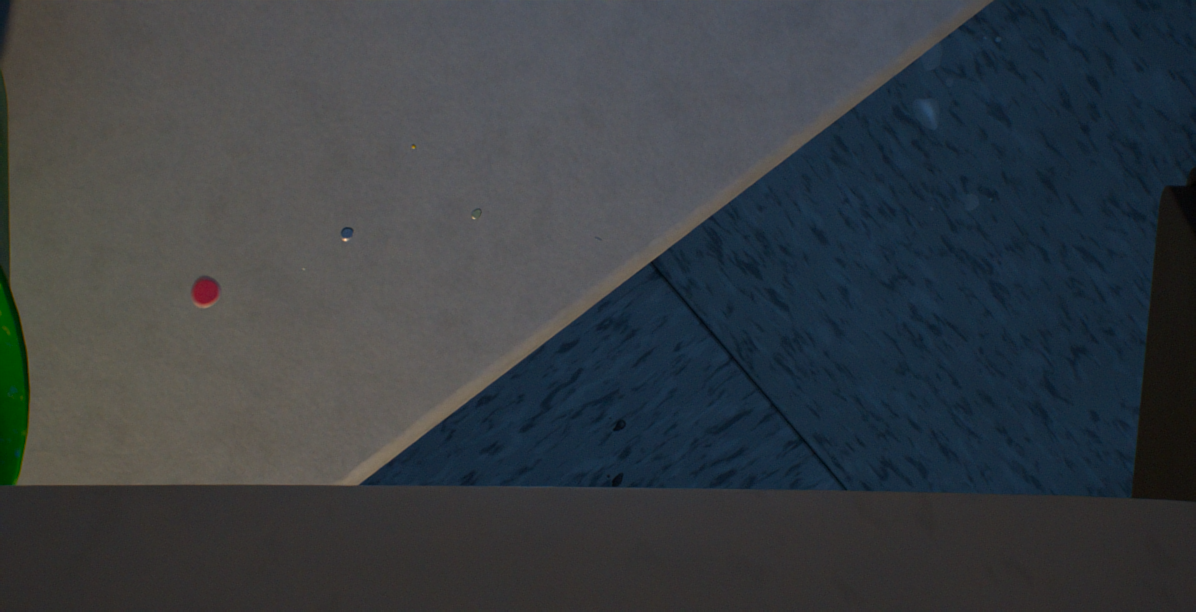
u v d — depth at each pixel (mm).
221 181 487
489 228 491
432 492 163
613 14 478
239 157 485
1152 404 226
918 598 149
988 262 1470
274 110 483
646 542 155
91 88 481
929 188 1455
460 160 486
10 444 388
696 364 1486
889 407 1497
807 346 1484
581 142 486
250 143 485
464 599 147
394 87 482
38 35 477
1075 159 1451
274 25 477
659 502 162
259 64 480
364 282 494
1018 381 1493
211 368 499
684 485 1510
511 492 163
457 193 489
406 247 492
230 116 483
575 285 495
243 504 160
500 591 148
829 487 1512
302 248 491
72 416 502
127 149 485
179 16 477
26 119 482
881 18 479
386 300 495
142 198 488
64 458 504
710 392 1492
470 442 1499
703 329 1480
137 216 489
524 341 498
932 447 1506
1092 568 154
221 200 488
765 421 1498
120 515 158
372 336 497
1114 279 1474
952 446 1506
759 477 1510
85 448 504
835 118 486
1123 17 1425
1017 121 1443
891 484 1513
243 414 502
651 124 485
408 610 146
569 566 151
